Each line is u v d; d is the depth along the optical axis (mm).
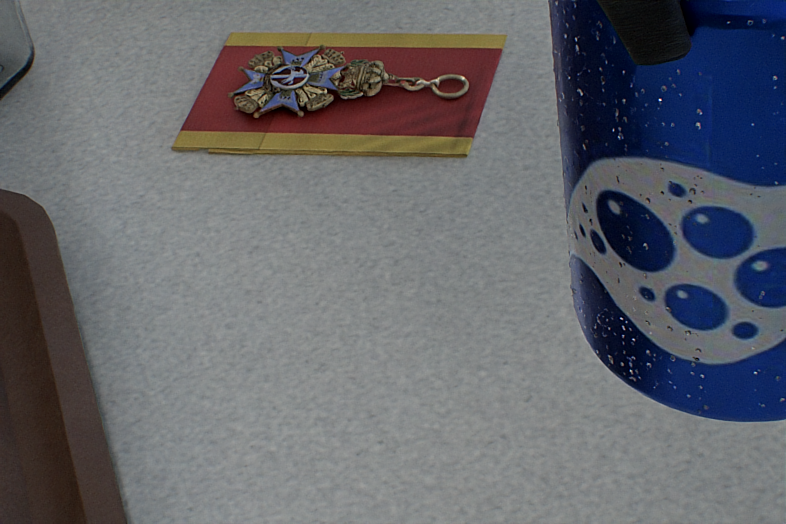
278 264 685
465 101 740
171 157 745
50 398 627
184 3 830
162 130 760
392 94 751
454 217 690
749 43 277
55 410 620
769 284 313
